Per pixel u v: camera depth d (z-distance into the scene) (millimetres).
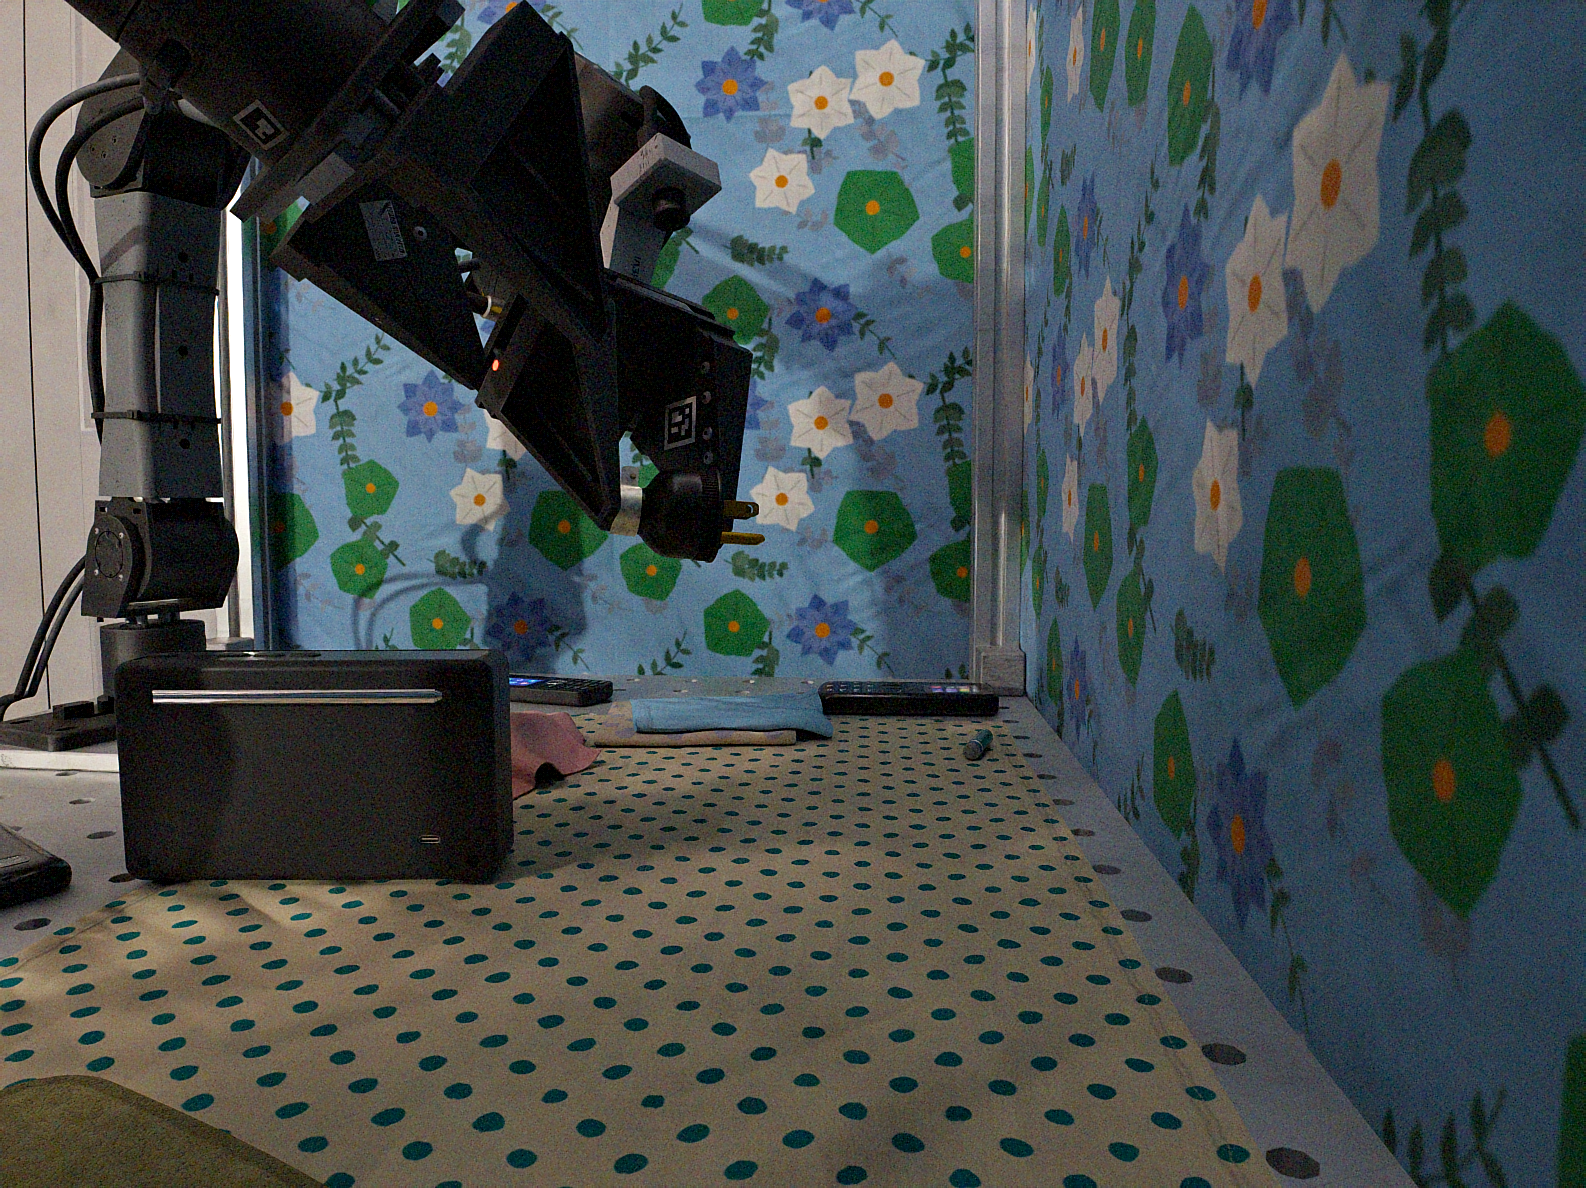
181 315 643
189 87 301
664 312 463
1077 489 630
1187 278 409
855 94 878
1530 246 191
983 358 849
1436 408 226
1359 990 259
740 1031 301
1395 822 243
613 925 378
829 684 792
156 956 345
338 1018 306
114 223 622
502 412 431
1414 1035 231
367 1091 267
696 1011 313
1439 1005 221
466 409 929
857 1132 251
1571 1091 176
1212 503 380
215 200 658
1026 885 417
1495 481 204
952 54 869
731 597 923
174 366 641
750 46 882
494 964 344
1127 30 500
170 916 379
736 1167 237
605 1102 264
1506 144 198
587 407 404
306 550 953
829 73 879
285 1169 230
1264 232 327
